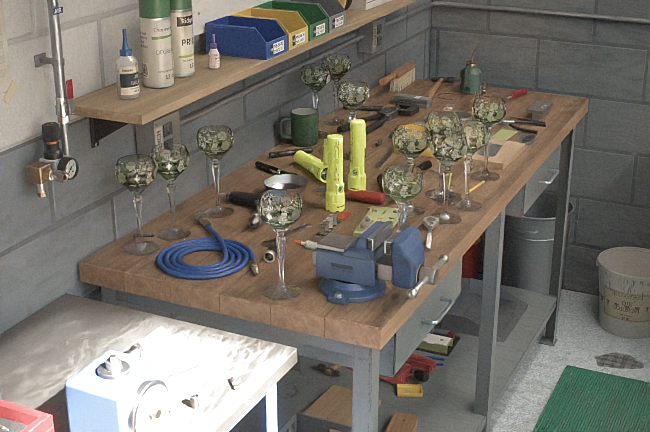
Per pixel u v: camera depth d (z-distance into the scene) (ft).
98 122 7.168
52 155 6.581
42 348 6.444
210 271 7.032
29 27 6.460
